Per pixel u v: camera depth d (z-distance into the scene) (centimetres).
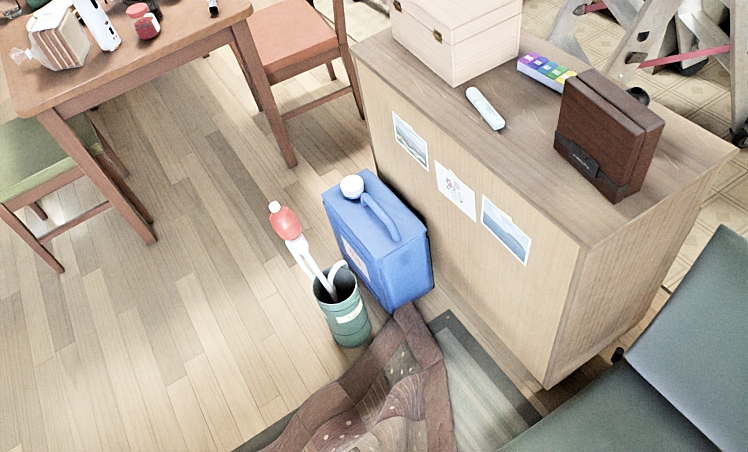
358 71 135.5
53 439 157.7
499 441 136.5
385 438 118.4
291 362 160.5
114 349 174.0
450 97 113.7
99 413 160.5
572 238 87.8
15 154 177.5
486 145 103.0
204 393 158.9
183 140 237.3
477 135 105.1
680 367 115.9
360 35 266.7
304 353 161.7
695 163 91.9
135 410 159.2
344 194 155.2
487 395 144.3
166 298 183.5
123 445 153.0
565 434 123.8
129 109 259.7
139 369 167.8
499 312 136.5
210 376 162.1
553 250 96.1
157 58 153.3
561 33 189.2
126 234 206.3
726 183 174.7
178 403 158.3
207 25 155.3
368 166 207.5
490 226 114.2
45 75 152.8
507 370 148.0
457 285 155.3
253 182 212.7
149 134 244.3
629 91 93.4
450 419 140.2
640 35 151.0
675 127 97.8
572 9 182.2
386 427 122.3
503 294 127.8
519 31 113.8
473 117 108.6
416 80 119.3
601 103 81.3
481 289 139.4
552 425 126.2
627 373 131.6
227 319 174.0
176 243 198.9
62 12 148.2
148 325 177.7
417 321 159.5
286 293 176.5
